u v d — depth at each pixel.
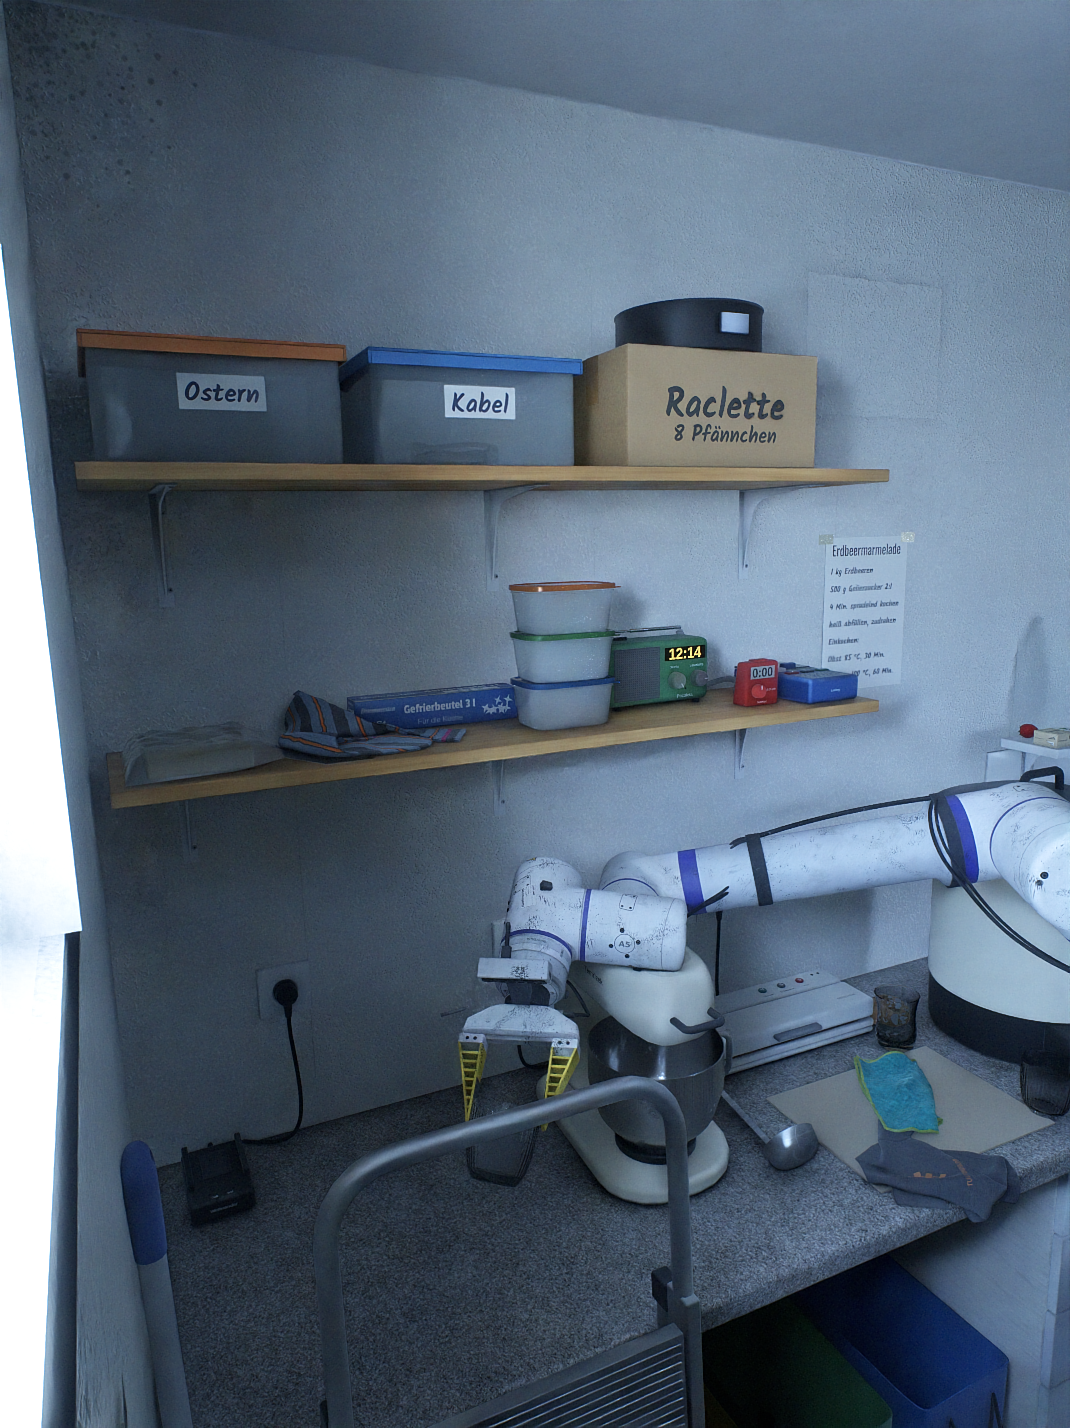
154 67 1.238
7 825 0.496
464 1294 1.211
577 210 1.511
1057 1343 1.574
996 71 1.421
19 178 1.031
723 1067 1.393
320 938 1.526
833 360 1.766
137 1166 0.750
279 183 1.323
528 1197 1.386
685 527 1.689
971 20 1.276
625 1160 1.407
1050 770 1.719
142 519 1.318
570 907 1.300
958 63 1.394
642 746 1.725
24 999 0.442
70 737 0.707
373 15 1.229
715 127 1.588
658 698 1.590
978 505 1.980
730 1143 1.497
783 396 1.454
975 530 1.988
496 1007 1.227
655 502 1.656
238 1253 1.290
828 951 2.004
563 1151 1.488
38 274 1.221
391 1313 1.184
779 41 1.319
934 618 1.979
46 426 1.019
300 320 1.363
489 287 1.471
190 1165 1.401
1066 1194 1.518
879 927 2.057
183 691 1.377
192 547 1.351
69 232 1.228
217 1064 1.487
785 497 1.770
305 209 1.343
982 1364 1.661
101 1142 0.503
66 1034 0.449
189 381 1.109
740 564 1.746
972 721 2.076
